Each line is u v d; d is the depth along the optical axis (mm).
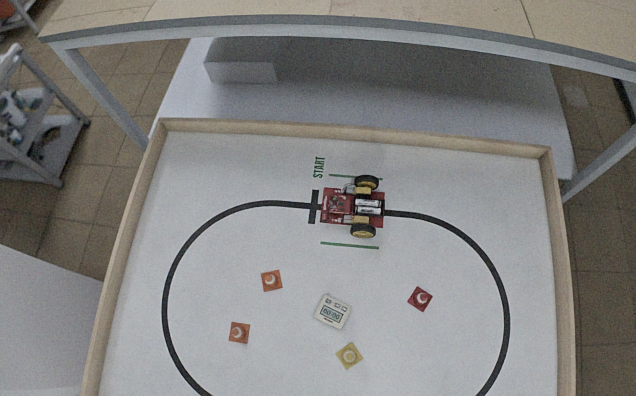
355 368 751
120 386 747
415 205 907
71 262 1456
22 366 583
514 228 863
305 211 918
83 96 1904
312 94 1466
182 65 1602
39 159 1629
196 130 1036
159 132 1002
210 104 1480
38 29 2262
